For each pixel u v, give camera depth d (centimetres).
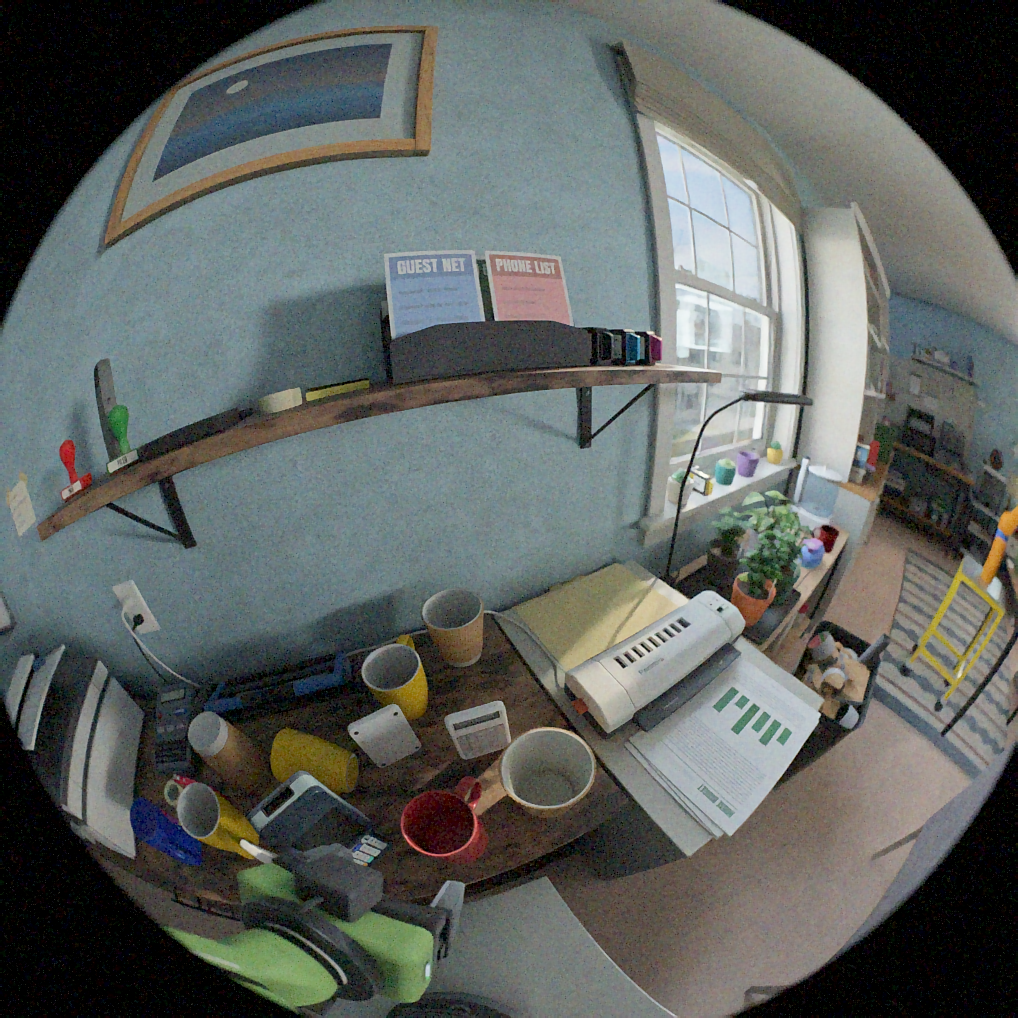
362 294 38.8
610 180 44.9
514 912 23.7
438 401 30.0
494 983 11.0
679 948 26.2
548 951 16.8
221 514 39.8
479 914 23.3
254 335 33.6
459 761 39.3
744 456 107.5
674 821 29.1
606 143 40.2
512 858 26.2
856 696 52.9
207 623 42.9
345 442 46.3
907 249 64.2
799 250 78.9
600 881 56.3
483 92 26.9
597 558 81.6
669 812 30.5
